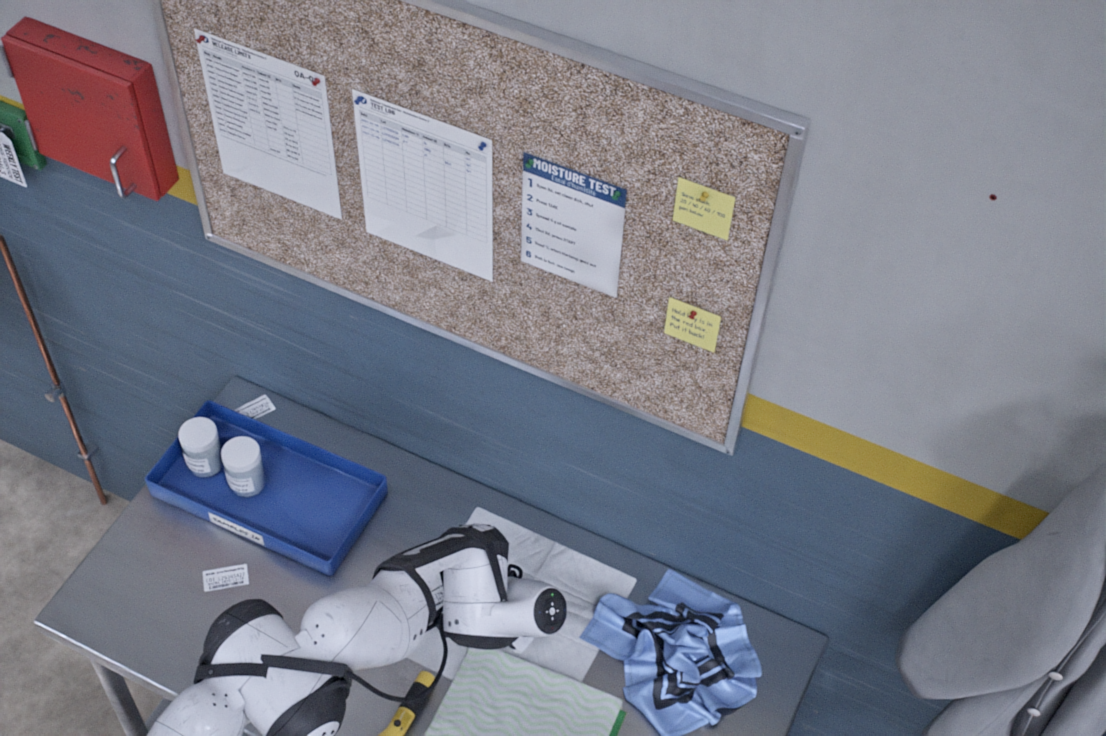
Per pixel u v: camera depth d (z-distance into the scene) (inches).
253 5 76.53
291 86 79.79
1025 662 73.16
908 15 59.16
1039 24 56.70
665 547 97.39
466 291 85.93
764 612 96.53
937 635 81.96
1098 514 65.90
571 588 97.36
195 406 115.32
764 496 87.88
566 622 95.78
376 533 99.81
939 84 60.85
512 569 98.19
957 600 79.28
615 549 99.34
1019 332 68.71
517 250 80.89
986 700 80.59
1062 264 64.61
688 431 85.34
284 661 71.65
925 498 80.84
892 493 81.89
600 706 91.65
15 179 99.85
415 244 84.85
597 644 94.67
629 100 68.80
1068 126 59.38
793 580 92.99
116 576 97.39
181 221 96.52
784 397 80.29
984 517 79.63
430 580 79.02
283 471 102.72
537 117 72.55
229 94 82.92
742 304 75.37
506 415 94.90
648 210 73.61
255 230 91.84
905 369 74.16
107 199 98.94
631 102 68.83
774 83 64.90
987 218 64.73
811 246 71.05
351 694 92.39
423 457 104.03
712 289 75.62
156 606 96.04
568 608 96.42
